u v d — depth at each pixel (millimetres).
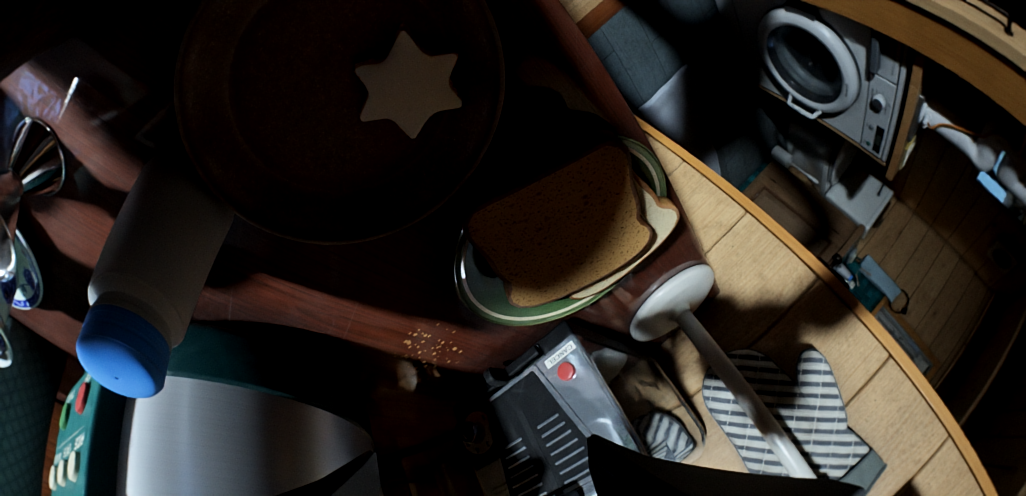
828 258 1549
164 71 106
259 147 147
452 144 183
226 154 135
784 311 437
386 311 254
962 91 690
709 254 552
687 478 56
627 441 247
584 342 324
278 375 186
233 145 137
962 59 323
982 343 843
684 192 628
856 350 339
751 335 454
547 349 333
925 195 1326
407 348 290
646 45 1230
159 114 115
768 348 429
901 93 630
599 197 204
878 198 1614
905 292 1381
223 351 167
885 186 1598
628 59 1243
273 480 134
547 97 199
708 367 475
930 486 168
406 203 188
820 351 376
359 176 180
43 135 74
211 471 112
